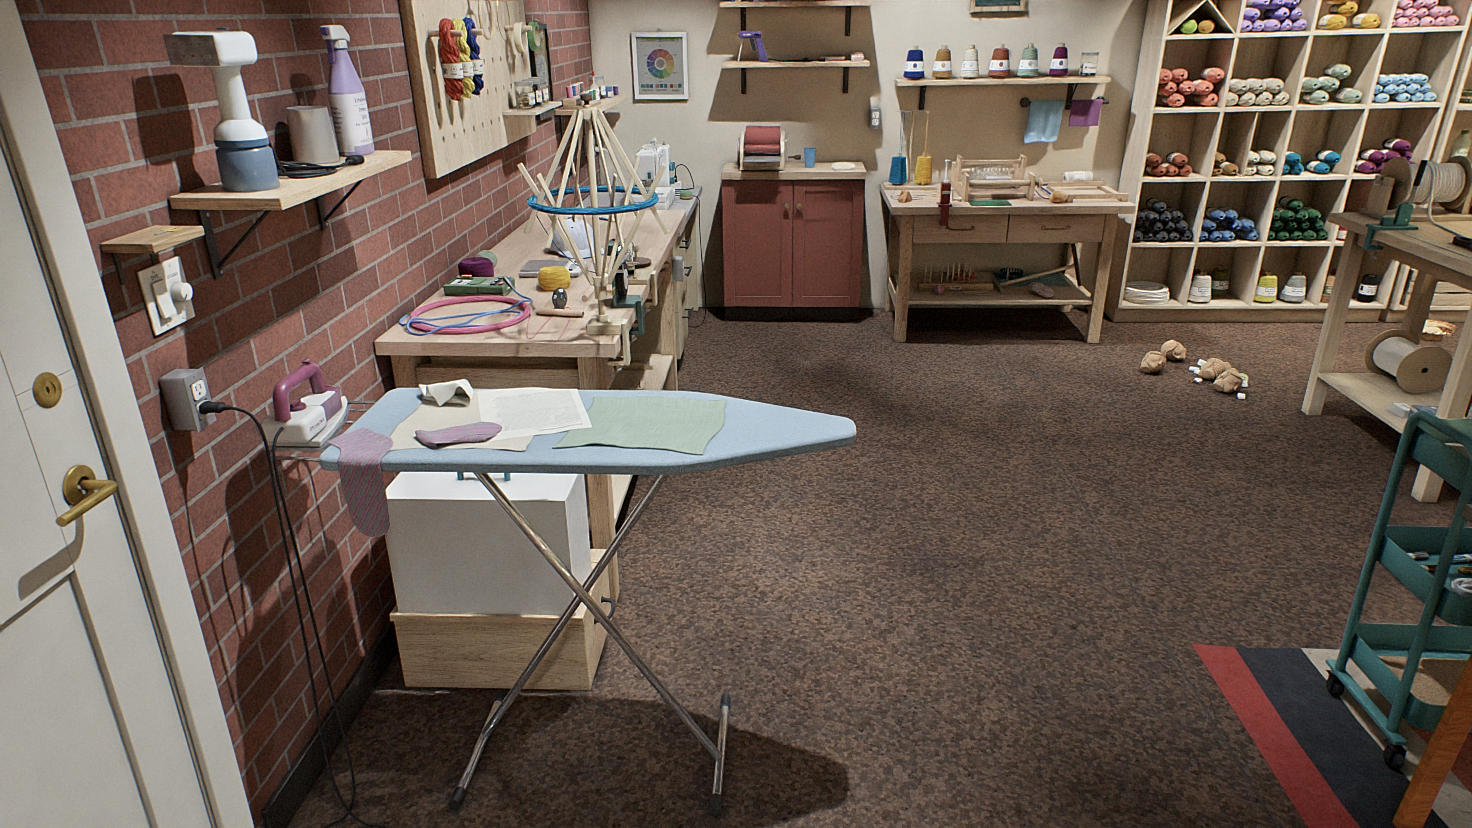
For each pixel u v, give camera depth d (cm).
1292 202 511.0
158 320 167.8
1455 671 238.9
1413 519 332.7
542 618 242.2
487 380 263.1
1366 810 214.7
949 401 434.6
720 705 243.4
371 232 251.8
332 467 182.7
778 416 198.7
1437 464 213.3
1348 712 243.5
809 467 373.4
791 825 210.4
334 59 209.0
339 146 216.1
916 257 558.6
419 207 283.7
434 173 287.2
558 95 450.2
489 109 336.7
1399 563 225.8
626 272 280.9
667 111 533.3
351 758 231.2
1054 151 531.3
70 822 153.0
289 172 188.6
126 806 165.3
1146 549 315.3
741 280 536.6
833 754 230.0
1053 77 506.3
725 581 299.5
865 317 554.3
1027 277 522.5
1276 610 283.7
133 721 164.6
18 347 139.6
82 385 151.4
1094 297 497.8
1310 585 295.7
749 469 372.3
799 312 549.0
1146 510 339.4
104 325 153.9
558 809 215.4
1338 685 247.0
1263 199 515.7
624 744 233.8
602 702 248.0
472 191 330.3
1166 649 266.7
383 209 259.0
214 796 185.4
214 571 185.6
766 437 189.0
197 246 179.4
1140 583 296.9
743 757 229.4
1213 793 218.8
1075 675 256.5
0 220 136.6
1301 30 478.7
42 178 141.7
